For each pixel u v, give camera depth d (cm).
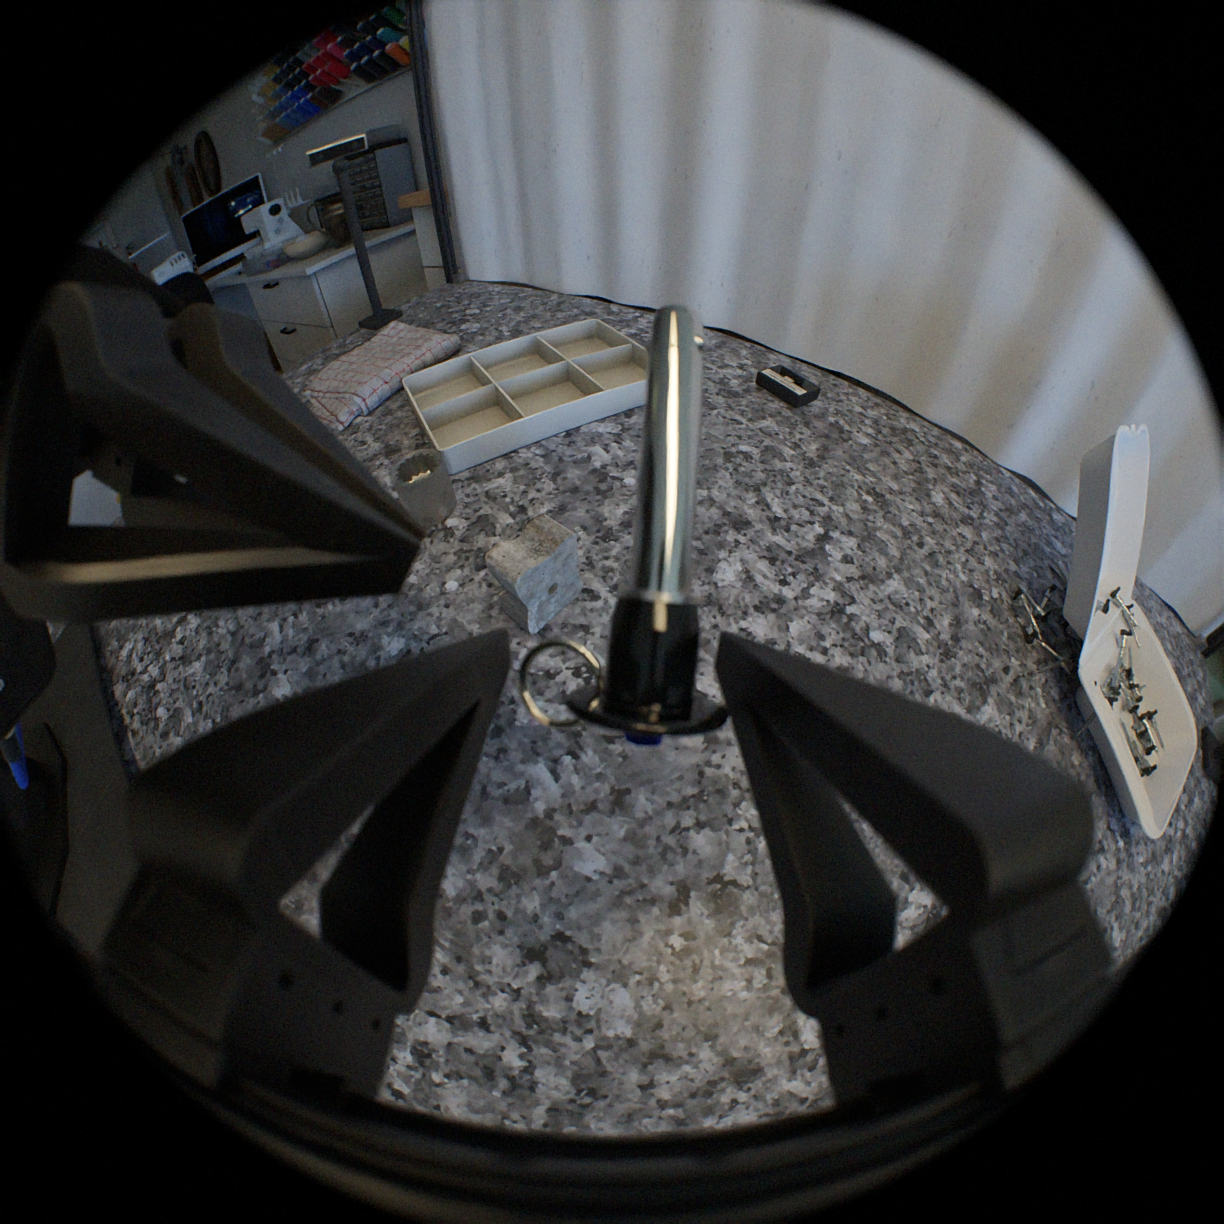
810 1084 13.9
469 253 65.8
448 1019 16.8
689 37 22.0
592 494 36.5
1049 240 19.8
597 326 50.0
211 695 26.7
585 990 18.2
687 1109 13.8
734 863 21.8
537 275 63.4
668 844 22.5
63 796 17.2
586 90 33.1
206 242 138.6
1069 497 36.3
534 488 37.0
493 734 26.0
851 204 31.6
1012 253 23.9
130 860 16.6
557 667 28.4
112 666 27.5
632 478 37.5
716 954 19.1
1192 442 18.1
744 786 24.1
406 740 5.5
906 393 45.5
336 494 6.0
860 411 44.7
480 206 56.5
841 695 5.9
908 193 27.0
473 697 8.0
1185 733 18.0
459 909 20.5
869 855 5.9
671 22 20.9
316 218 147.1
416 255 129.1
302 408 7.4
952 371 38.7
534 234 56.9
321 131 98.4
